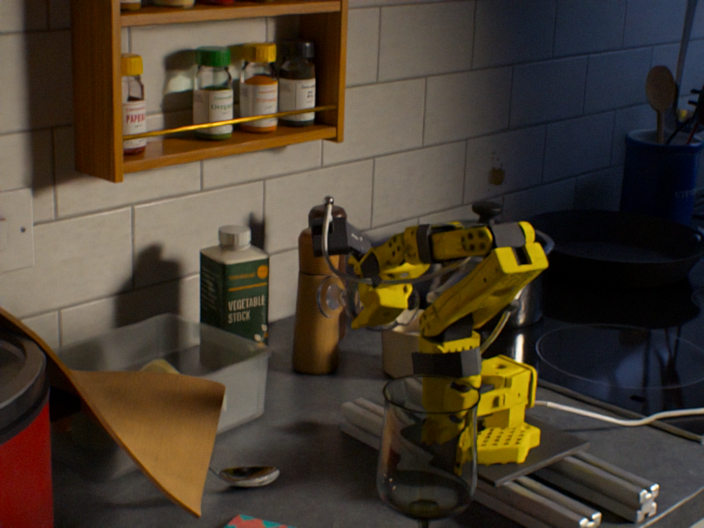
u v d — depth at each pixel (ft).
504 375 3.838
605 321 5.327
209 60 4.480
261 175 4.998
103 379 3.907
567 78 6.431
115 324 4.630
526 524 3.640
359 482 3.880
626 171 6.649
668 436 4.286
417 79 5.562
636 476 3.769
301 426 4.256
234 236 4.535
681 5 7.101
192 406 3.840
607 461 4.084
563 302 5.547
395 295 4.100
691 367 4.854
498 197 6.231
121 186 4.500
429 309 3.731
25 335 3.308
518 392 3.877
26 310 4.326
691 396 4.579
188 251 4.809
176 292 4.813
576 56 6.444
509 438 3.813
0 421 2.896
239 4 4.507
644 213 6.586
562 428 4.317
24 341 3.250
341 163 5.327
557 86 6.381
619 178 7.049
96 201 4.435
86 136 4.242
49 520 3.203
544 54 6.231
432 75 5.632
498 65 5.975
